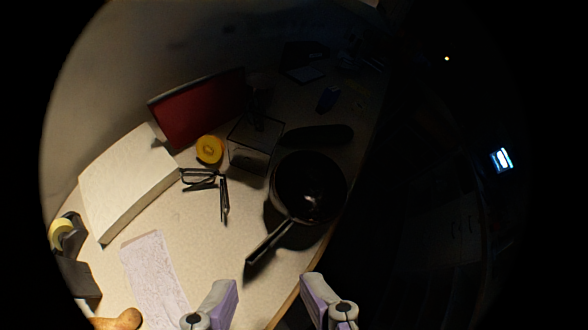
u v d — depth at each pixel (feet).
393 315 2.563
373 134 1.507
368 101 1.918
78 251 0.356
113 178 0.593
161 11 0.479
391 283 3.139
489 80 7.582
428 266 2.422
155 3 0.406
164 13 0.505
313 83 1.746
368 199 4.791
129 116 0.773
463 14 2.745
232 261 0.678
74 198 0.484
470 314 1.096
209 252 0.670
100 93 0.485
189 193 0.788
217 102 0.895
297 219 0.620
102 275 0.391
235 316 0.542
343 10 2.031
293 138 1.052
